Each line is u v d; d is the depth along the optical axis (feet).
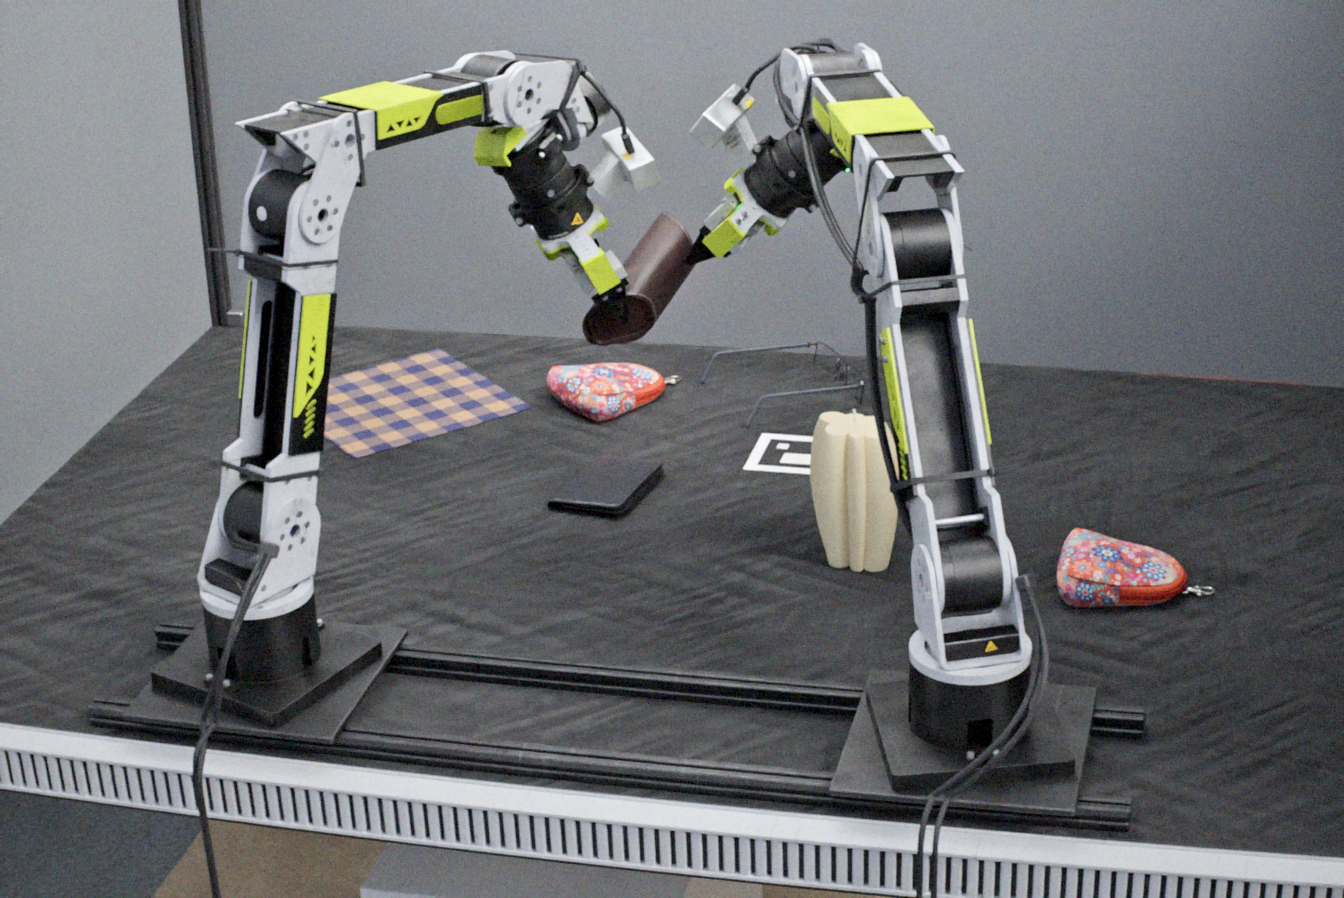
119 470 8.181
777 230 7.191
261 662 6.535
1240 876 5.797
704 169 8.694
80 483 8.097
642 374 8.543
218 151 9.124
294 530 6.549
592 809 6.208
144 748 6.540
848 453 7.169
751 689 6.597
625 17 8.524
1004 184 8.449
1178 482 7.797
